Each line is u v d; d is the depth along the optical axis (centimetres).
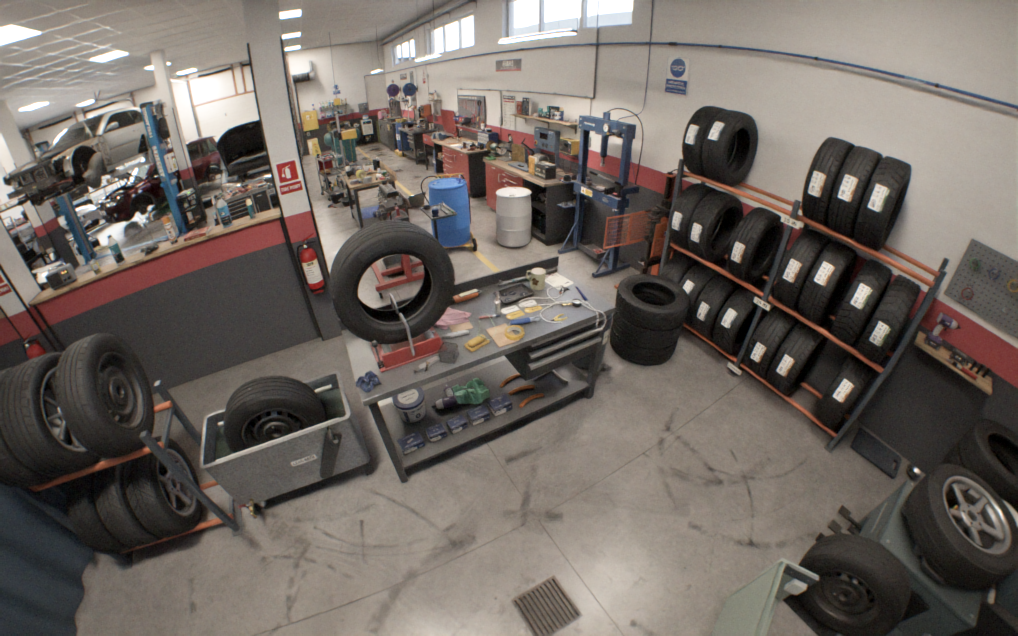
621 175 386.6
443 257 181.7
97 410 103.8
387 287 404.5
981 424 140.3
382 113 1268.5
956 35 113.3
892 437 224.4
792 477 219.7
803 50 205.1
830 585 133.6
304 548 182.7
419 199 653.4
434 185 456.4
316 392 216.1
